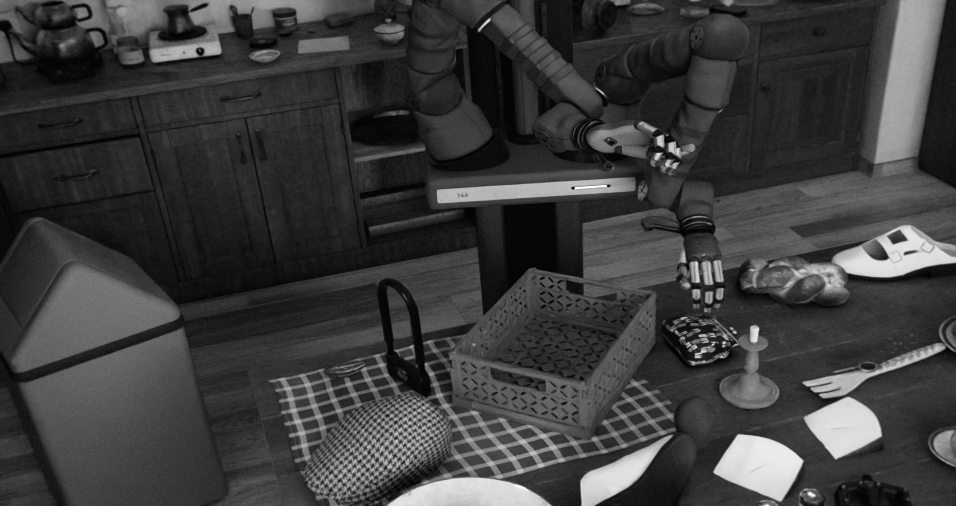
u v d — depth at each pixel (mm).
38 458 2651
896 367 1864
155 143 3285
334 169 3521
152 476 2532
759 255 3694
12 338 2247
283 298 3607
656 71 1979
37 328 2207
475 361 1756
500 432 1768
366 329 3397
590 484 1563
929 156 4186
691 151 1649
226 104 3291
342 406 1859
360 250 3715
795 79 3955
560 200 2187
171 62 3372
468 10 1799
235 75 3234
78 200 3271
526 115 2276
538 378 1888
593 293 3523
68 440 2358
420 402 1683
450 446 1718
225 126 3327
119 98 3178
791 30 3833
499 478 1663
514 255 2595
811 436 1716
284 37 3560
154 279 3524
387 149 3581
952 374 1846
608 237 3879
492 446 1736
